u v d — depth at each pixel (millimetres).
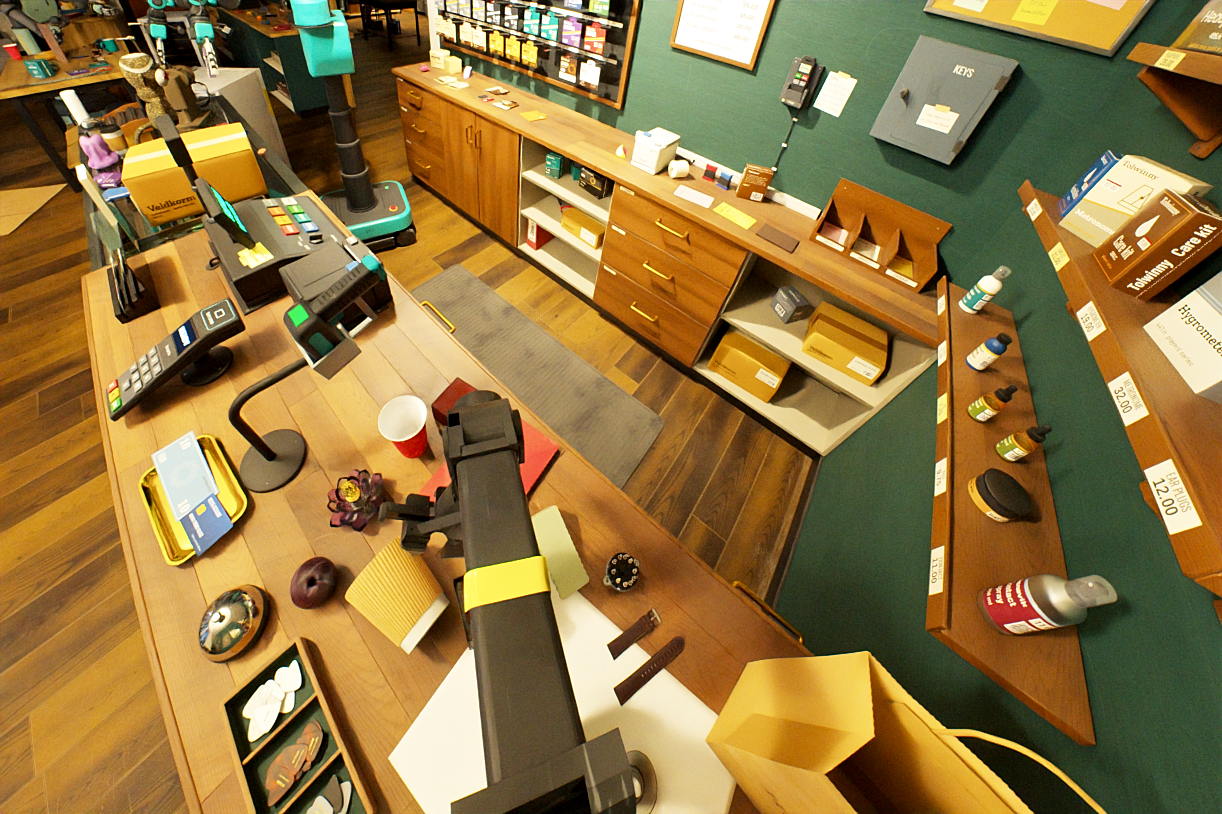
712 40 1531
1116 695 329
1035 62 953
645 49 1751
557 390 1810
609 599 532
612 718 430
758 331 1565
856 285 1237
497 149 2136
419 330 884
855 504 1091
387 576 459
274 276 884
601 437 1650
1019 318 838
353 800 353
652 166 1659
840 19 1226
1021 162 1056
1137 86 795
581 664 470
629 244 1781
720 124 1670
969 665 493
